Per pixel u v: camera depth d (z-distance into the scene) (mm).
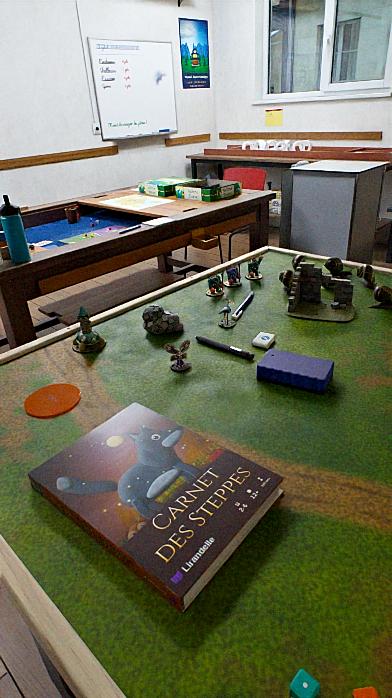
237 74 4551
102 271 1975
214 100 4858
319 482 471
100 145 4036
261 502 424
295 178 2768
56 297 3434
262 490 437
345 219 2650
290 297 834
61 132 3740
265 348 731
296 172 2747
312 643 333
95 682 311
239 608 359
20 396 647
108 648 338
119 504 432
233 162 4395
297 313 834
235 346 743
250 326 805
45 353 759
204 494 437
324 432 540
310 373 610
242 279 1019
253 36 4277
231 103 4732
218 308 883
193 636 342
